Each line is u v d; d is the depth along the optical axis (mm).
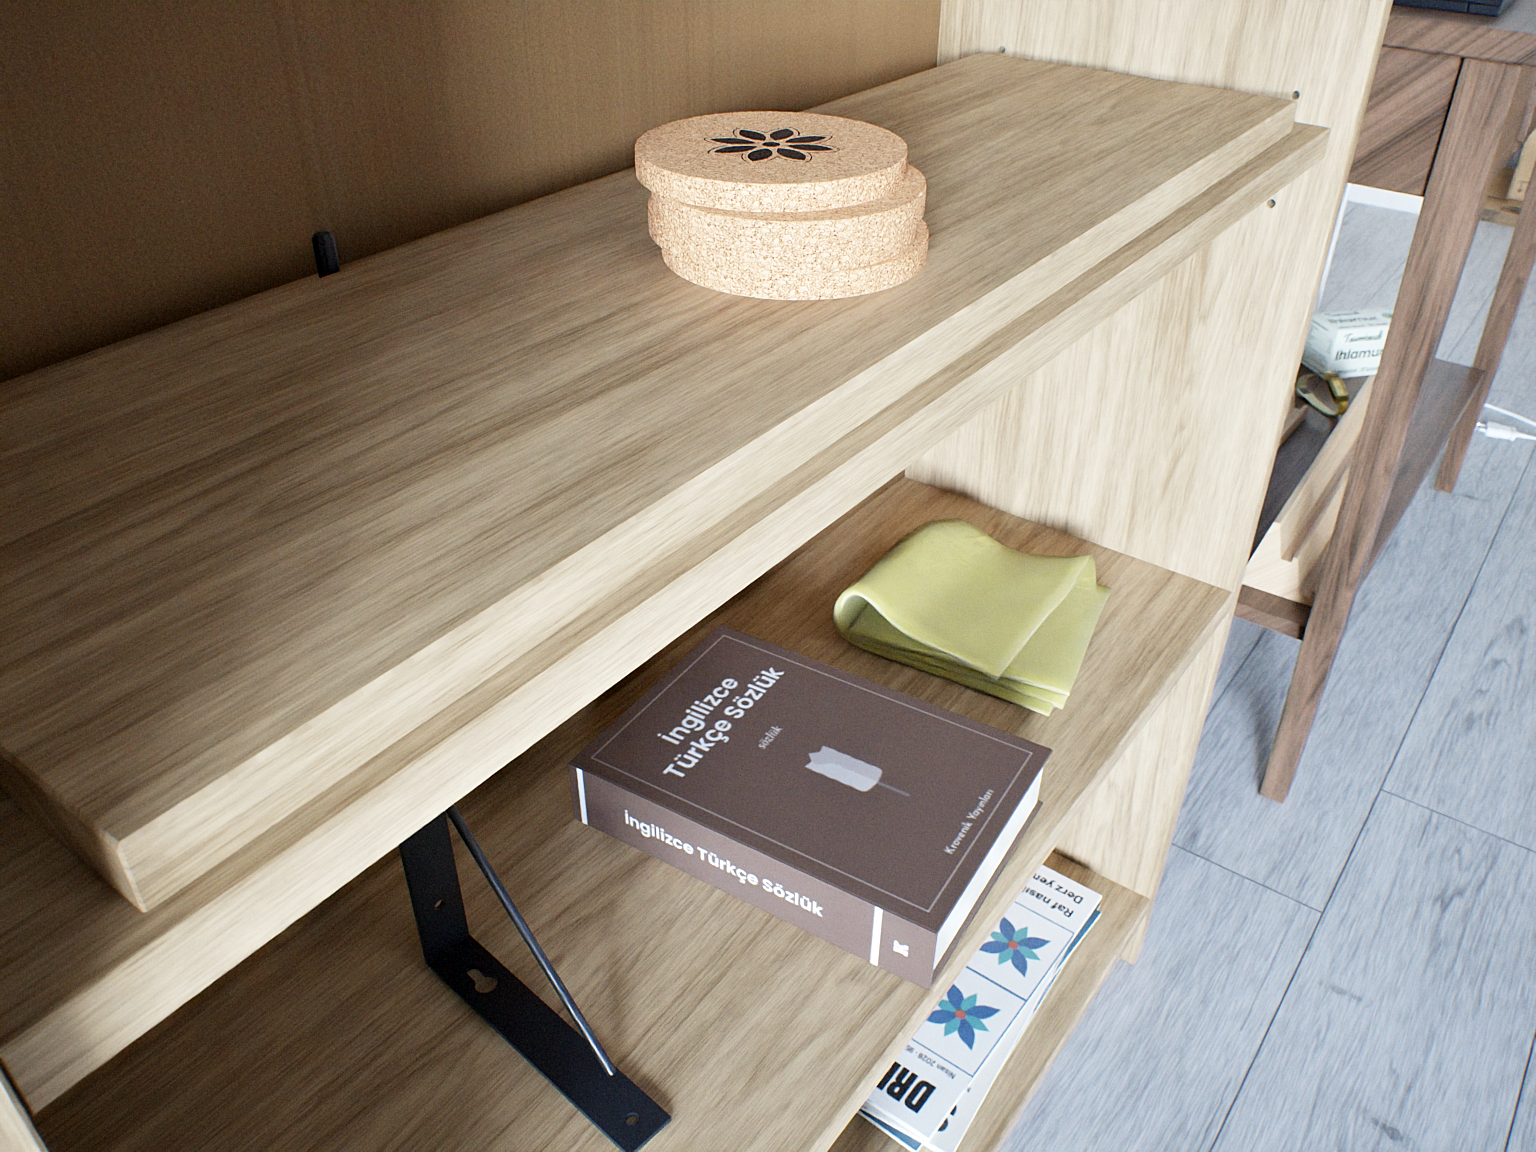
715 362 382
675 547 324
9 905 224
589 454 332
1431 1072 1021
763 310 417
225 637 263
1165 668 809
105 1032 214
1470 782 1313
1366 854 1226
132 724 239
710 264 425
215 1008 584
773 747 680
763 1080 556
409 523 302
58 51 394
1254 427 819
